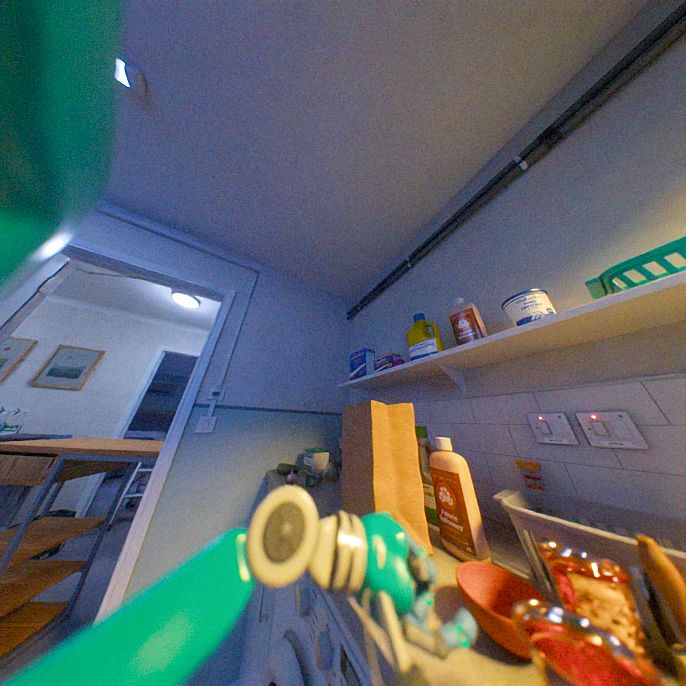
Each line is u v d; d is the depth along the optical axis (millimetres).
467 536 389
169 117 806
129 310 2347
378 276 1604
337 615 327
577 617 165
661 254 338
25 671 87
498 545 441
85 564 1071
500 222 794
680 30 453
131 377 2211
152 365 2346
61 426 1801
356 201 1106
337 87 723
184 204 1146
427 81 702
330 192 1066
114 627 103
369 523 194
